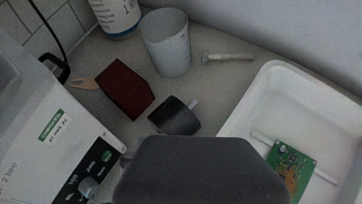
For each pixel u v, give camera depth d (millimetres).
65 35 410
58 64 228
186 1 393
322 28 262
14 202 149
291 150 272
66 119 181
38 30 346
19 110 132
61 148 189
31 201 171
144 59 394
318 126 287
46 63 399
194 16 417
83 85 382
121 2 356
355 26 218
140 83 305
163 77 369
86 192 228
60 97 165
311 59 323
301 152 274
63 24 392
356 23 214
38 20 335
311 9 251
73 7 392
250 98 279
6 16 270
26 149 150
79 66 412
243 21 354
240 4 327
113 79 316
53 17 362
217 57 358
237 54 355
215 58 359
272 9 297
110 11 361
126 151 314
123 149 291
